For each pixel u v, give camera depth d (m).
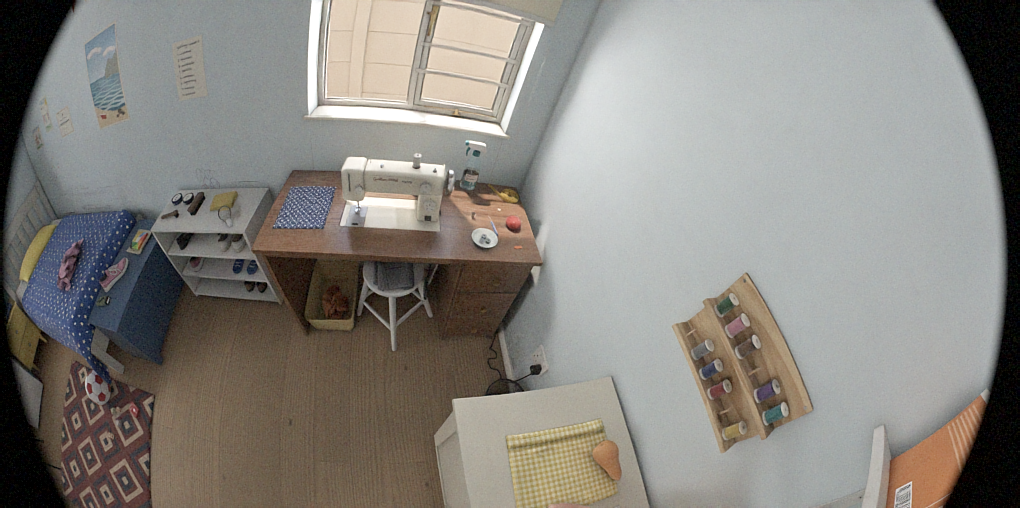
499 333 1.699
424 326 1.604
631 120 0.727
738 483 0.330
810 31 0.187
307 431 1.009
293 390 1.105
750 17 0.301
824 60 0.188
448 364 1.501
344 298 1.507
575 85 1.003
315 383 1.178
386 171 0.880
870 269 0.180
